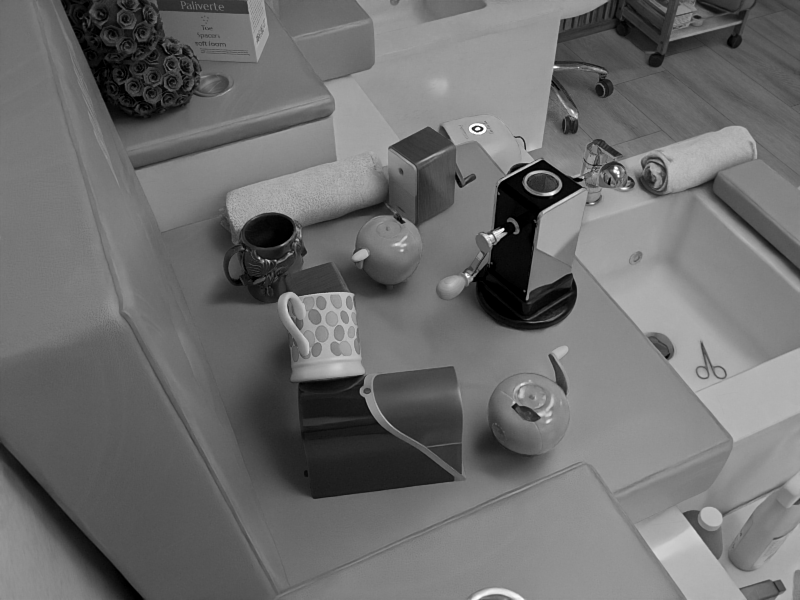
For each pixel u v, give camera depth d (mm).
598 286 1190
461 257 1229
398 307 1163
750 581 1375
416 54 2000
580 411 1034
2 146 508
